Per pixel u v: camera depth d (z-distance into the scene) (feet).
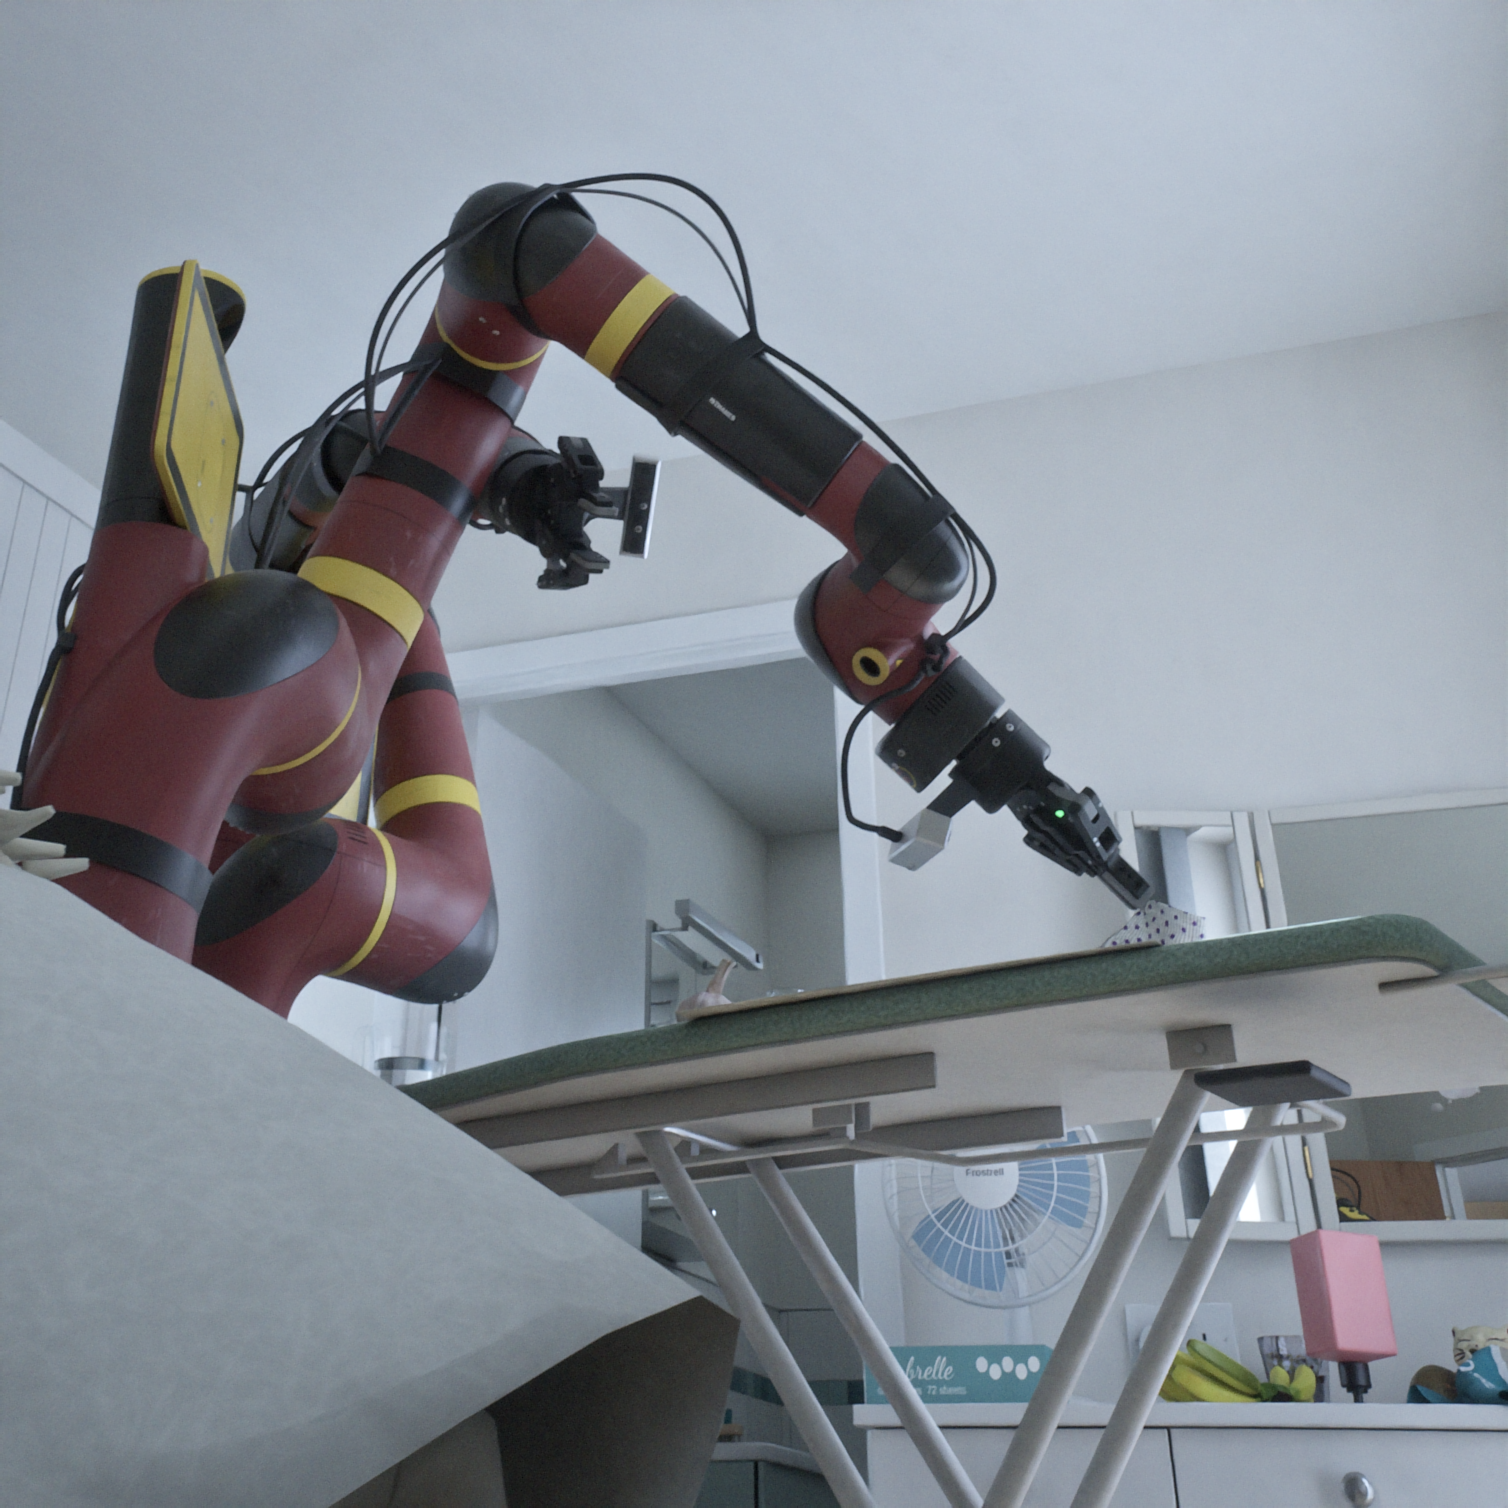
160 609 4.558
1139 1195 4.864
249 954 5.875
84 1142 1.347
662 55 9.689
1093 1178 10.039
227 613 4.434
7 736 9.694
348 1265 1.314
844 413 12.553
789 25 9.497
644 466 5.911
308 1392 1.213
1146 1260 9.784
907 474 5.211
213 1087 1.456
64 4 9.456
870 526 5.101
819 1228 17.431
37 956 1.537
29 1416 1.150
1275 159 10.329
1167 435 11.850
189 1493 1.135
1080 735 11.148
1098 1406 8.110
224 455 5.139
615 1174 6.008
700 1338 1.451
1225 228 10.839
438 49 9.676
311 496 6.137
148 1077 1.437
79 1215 1.285
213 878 6.006
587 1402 1.506
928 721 5.357
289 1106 1.474
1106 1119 5.789
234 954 5.865
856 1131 5.662
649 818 16.688
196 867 4.279
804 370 5.235
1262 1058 5.155
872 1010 5.041
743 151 10.316
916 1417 5.454
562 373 12.192
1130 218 10.771
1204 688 11.023
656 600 12.595
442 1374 1.246
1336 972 4.497
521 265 5.217
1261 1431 7.918
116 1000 1.521
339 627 4.671
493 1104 5.780
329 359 12.089
